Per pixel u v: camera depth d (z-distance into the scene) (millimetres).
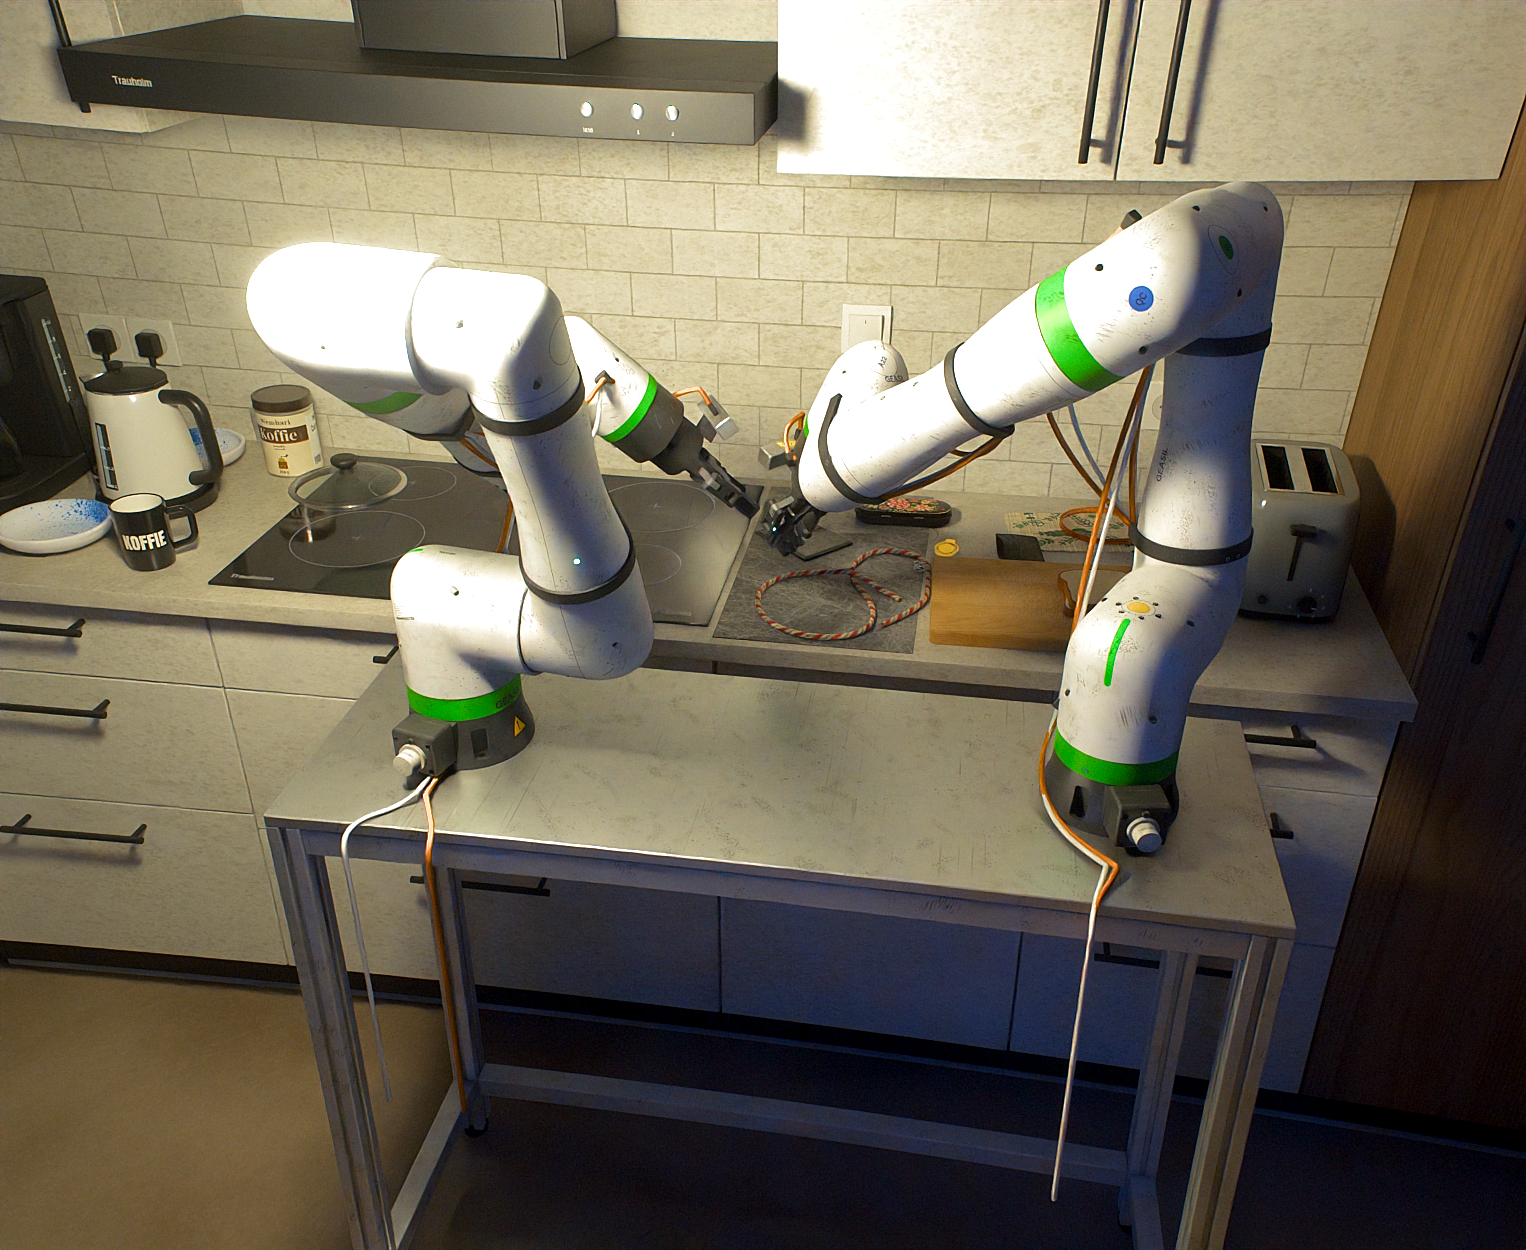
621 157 2203
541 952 2344
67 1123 2338
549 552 1361
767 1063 2420
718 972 2301
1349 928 2037
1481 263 1746
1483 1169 2268
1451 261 1852
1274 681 1841
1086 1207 2180
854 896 1449
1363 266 2111
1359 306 2140
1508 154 1707
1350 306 2142
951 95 1761
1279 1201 2201
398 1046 2461
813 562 2149
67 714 2175
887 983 2249
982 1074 2403
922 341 2271
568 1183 2210
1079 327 1270
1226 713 1887
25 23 1921
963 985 2223
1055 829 1502
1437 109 1691
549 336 1181
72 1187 2232
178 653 2136
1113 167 1773
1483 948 2015
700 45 2038
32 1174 2256
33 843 2394
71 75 1801
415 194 2291
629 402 1664
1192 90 1717
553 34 1872
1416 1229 2170
